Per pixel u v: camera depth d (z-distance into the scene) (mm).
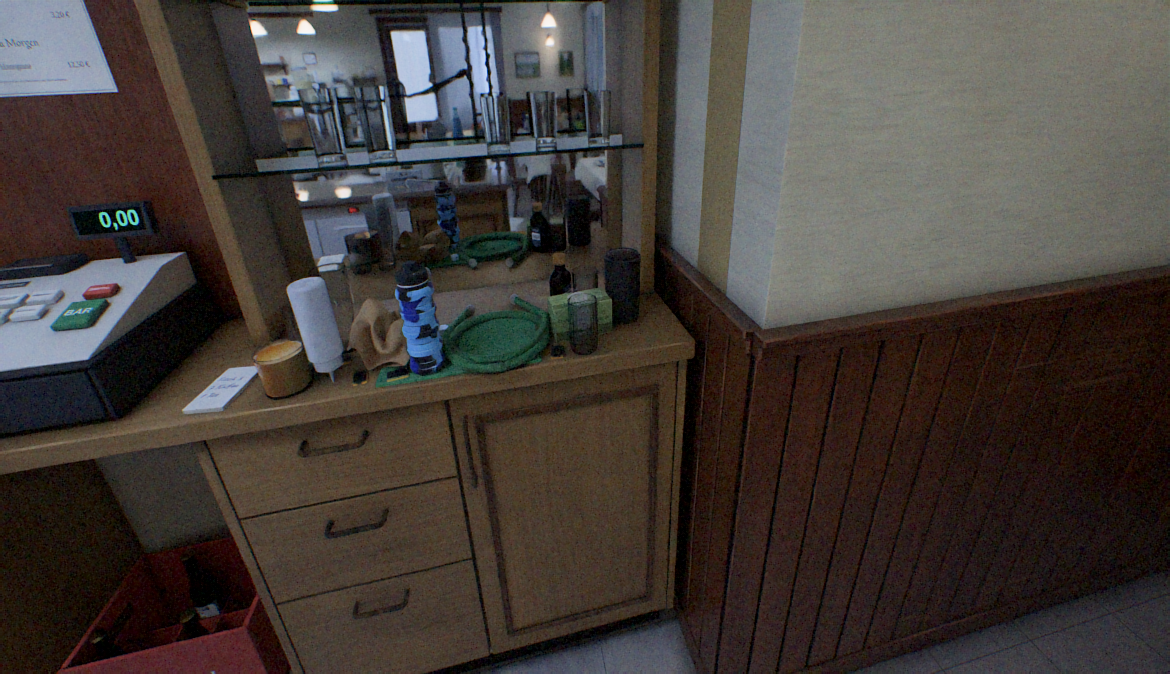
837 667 1321
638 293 1106
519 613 1265
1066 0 740
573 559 1235
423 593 1161
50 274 984
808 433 949
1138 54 808
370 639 1178
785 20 695
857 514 1086
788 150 728
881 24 687
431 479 1041
